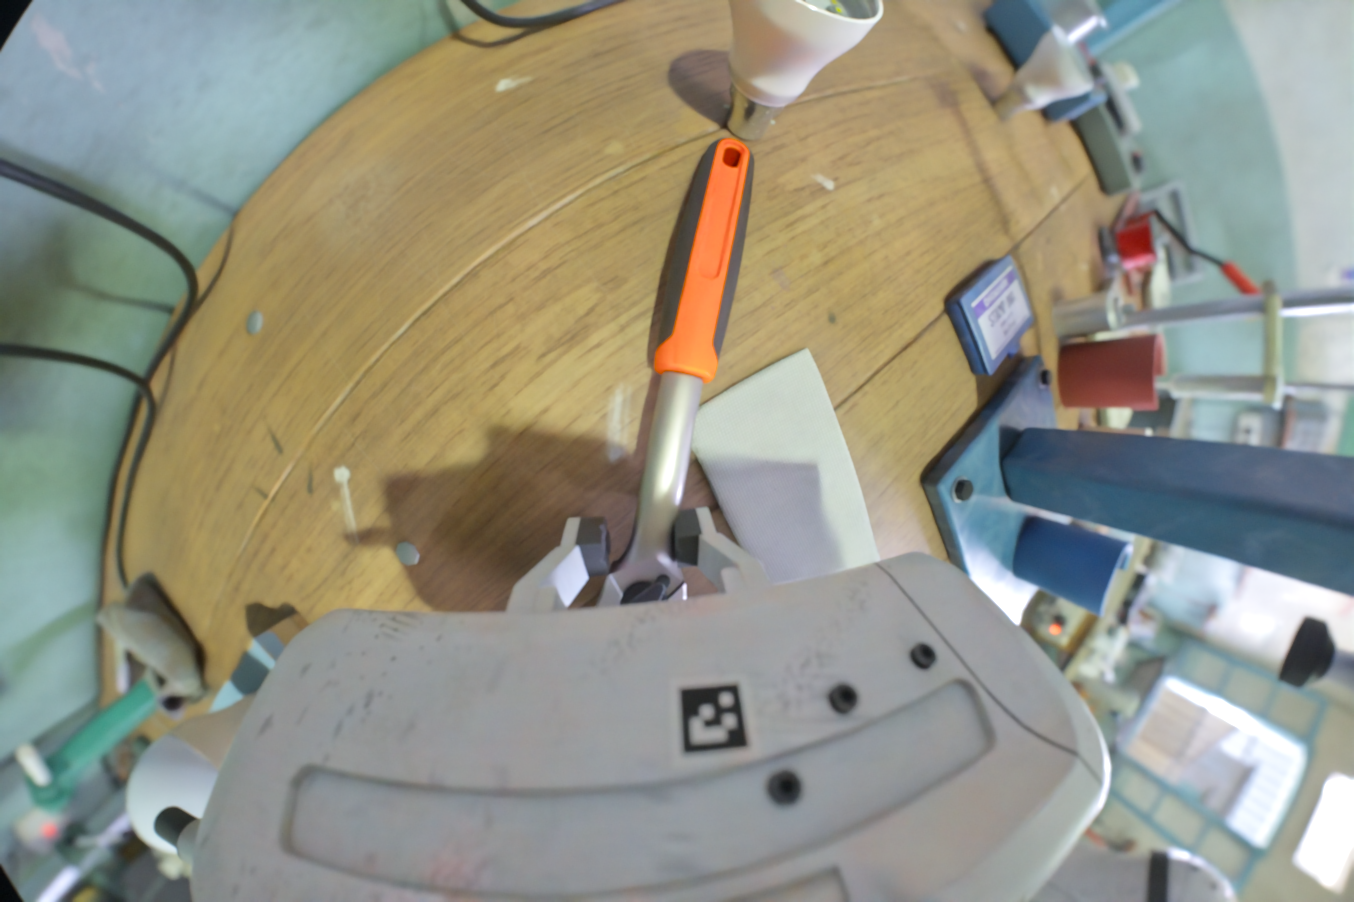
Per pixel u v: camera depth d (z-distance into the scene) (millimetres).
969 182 142
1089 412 212
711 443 130
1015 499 156
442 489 112
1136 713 790
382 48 59
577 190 104
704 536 101
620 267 114
